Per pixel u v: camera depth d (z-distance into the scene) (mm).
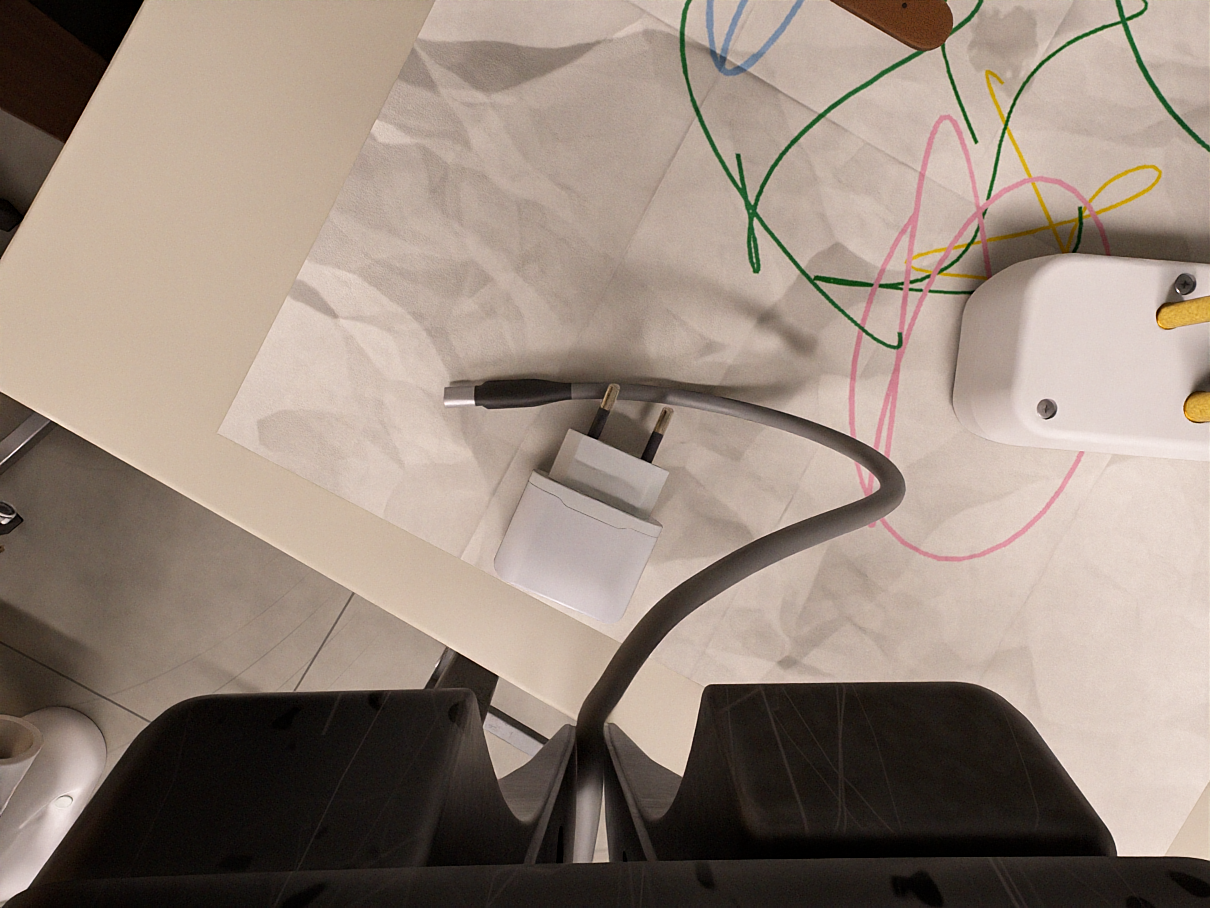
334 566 224
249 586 1163
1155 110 221
